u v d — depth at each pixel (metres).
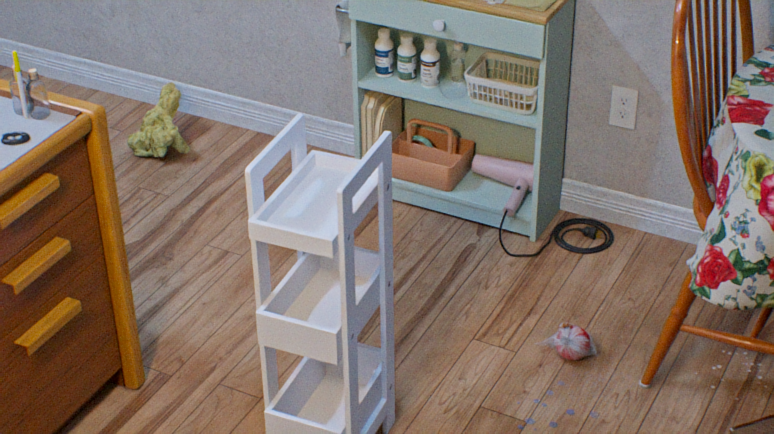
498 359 3.180
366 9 3.431
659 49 3.332
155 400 3.083
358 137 3.686
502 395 3.073
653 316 3.305
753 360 3.159
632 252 3.534
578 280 3.435
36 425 2.829
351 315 2.593
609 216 3.645
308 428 2.747
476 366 3.161
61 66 4.379
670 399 3.051
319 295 2.784
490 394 3.077
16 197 2.564
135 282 3.466
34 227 2.654
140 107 4.246
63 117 2.669
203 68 4.099
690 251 3.532
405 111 3.787
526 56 3.503
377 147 2.532
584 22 3.393
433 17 3.346
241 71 4.032
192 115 4.196
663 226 3.578
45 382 2.818
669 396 3.059
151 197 3.804
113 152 4.017
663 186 3.531
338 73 3.858
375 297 2.739
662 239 3.581
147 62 4.200
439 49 3.623
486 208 3.602
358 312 2.662
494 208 3.589
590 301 3.361
